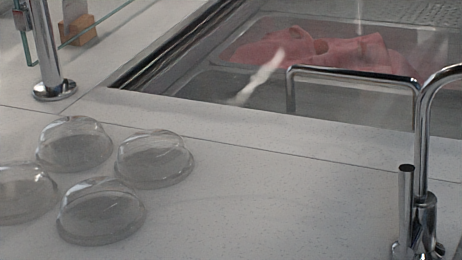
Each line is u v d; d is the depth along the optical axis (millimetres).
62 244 669
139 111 860
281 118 825
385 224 661
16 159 793
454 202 680
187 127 823
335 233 655
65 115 865
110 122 844
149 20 1080
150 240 665
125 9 1121
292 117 825
